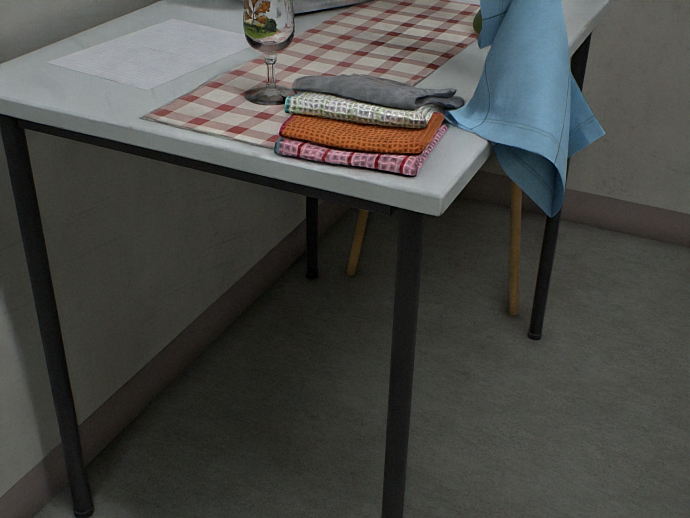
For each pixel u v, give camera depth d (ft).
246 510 4.792
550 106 2.965
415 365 5.899
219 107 3.294
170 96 3.401
